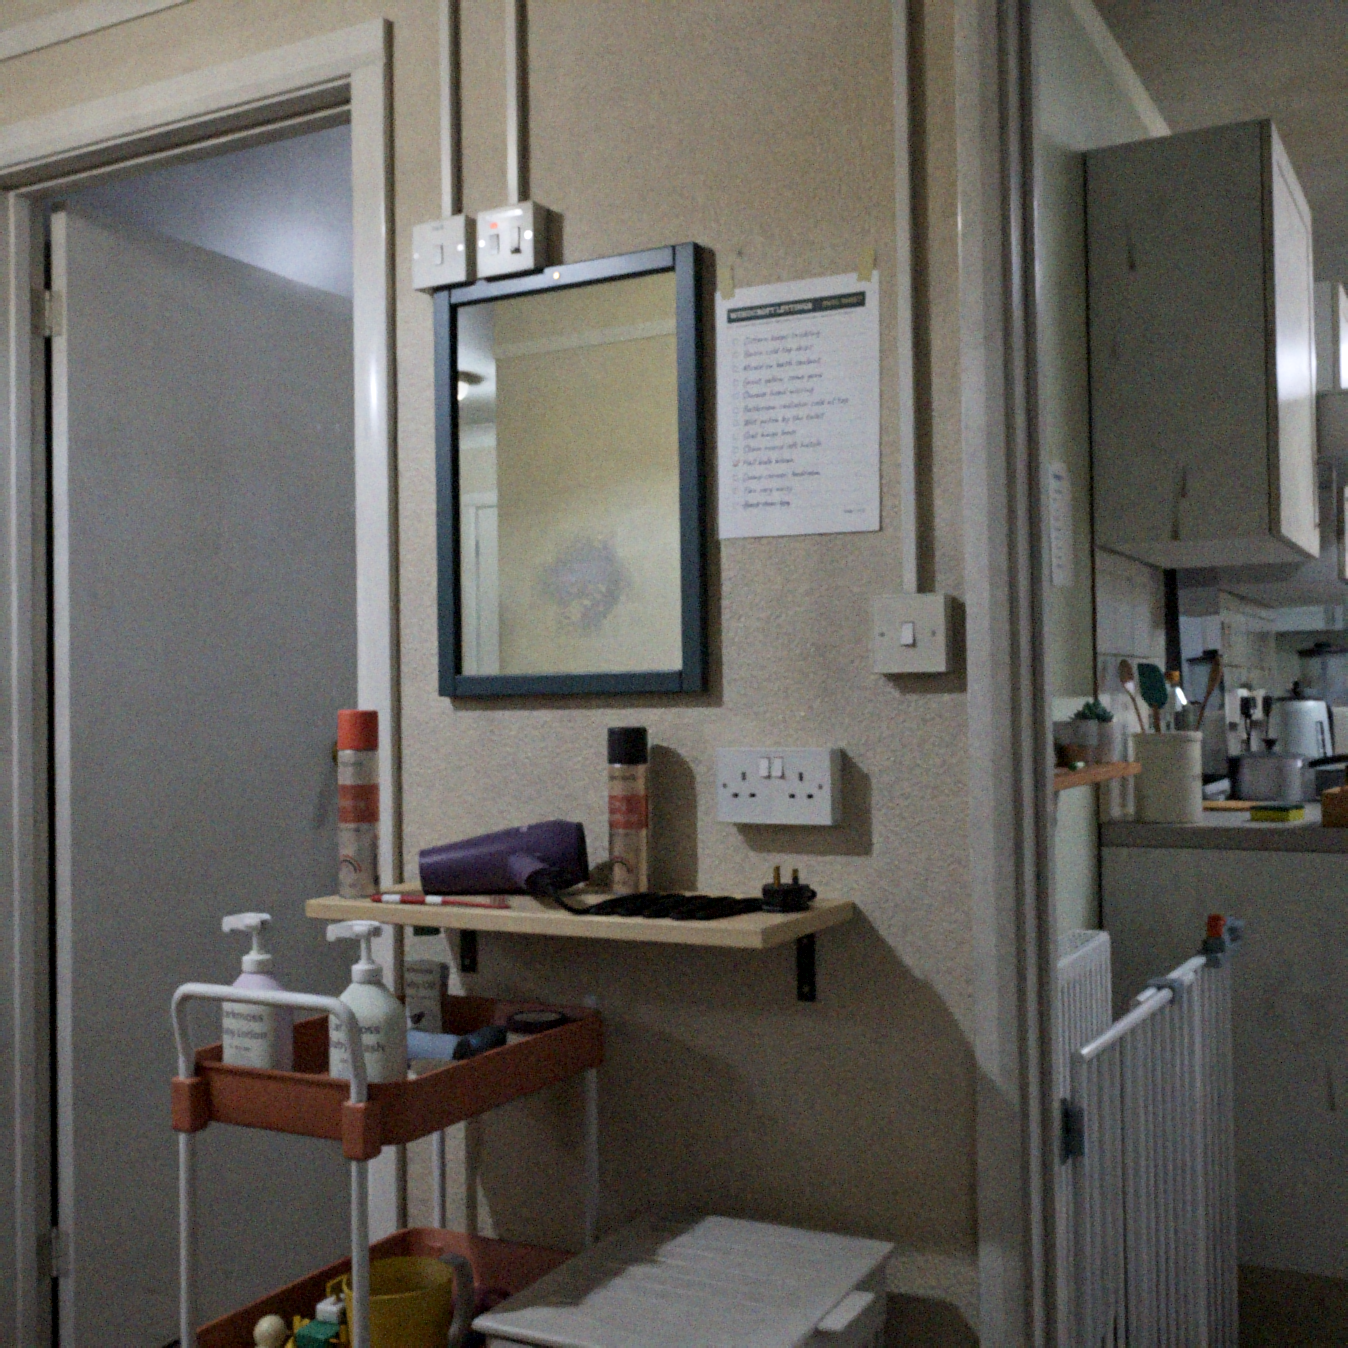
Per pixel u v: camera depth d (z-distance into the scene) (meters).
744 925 1.571
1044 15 2.591
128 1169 2.662
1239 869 2.664
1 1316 2.480
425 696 2.059
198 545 2.841
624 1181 1.904
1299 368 2.955
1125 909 2.755
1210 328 2.697
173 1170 2.752
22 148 2.430
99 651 2.632
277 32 2.197
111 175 2.455
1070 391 2.686
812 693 1.791
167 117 2.284
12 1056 2.510
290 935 3.035
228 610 2.906
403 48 2.088
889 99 1.754
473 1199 2.013
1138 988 2.743
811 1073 1.787
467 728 2.025
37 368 2.585
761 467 1.824
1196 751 2.761
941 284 1.722
